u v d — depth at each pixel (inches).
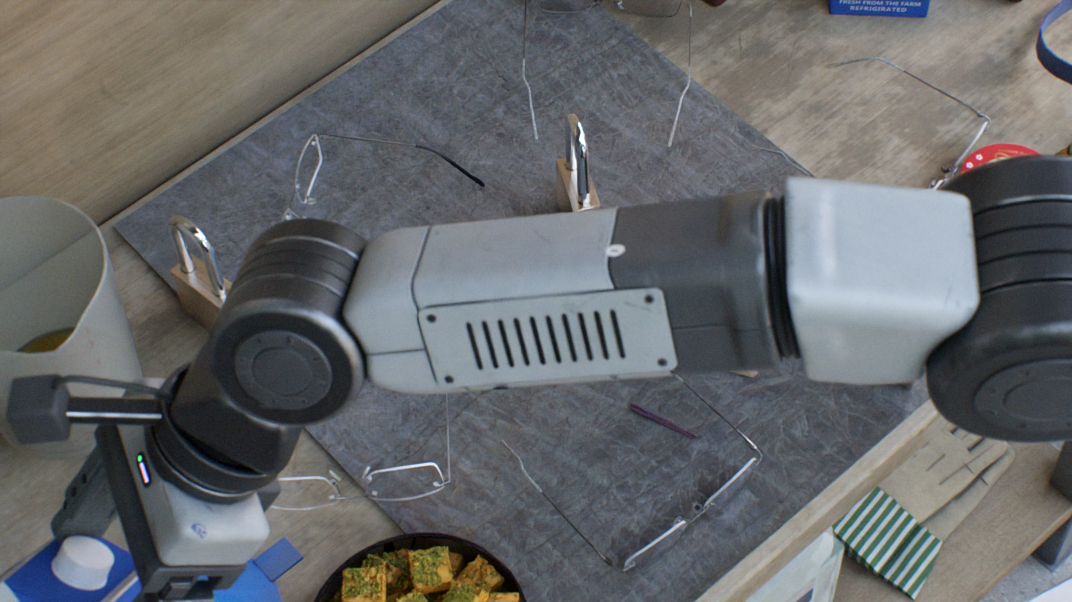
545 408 53.99
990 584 82.36
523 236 32.32
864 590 82.28
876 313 30.24
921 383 54.11
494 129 59.85
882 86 60.58
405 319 31.88
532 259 31.64
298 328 32.00
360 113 60.38
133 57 54.81
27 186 55.15
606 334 31.47
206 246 52.03
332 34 60.61
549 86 60.79
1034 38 61.55
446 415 53.96
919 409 53.79
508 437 53.49
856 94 60.43
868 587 82.35
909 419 53.62
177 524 34.49
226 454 34.10
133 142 57.19
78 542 38.97
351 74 61.32
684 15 62.55
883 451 53.06
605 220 32.22
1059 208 30.77
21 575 38.02
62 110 54.15
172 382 35.27
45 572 38.48
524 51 59.97
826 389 54.09
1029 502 84.47
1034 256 30.34
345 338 32.10
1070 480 83.46
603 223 32.15
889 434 53.36
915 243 30.78
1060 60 58.93
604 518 51.95
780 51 61.54
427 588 48.82
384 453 53.31
